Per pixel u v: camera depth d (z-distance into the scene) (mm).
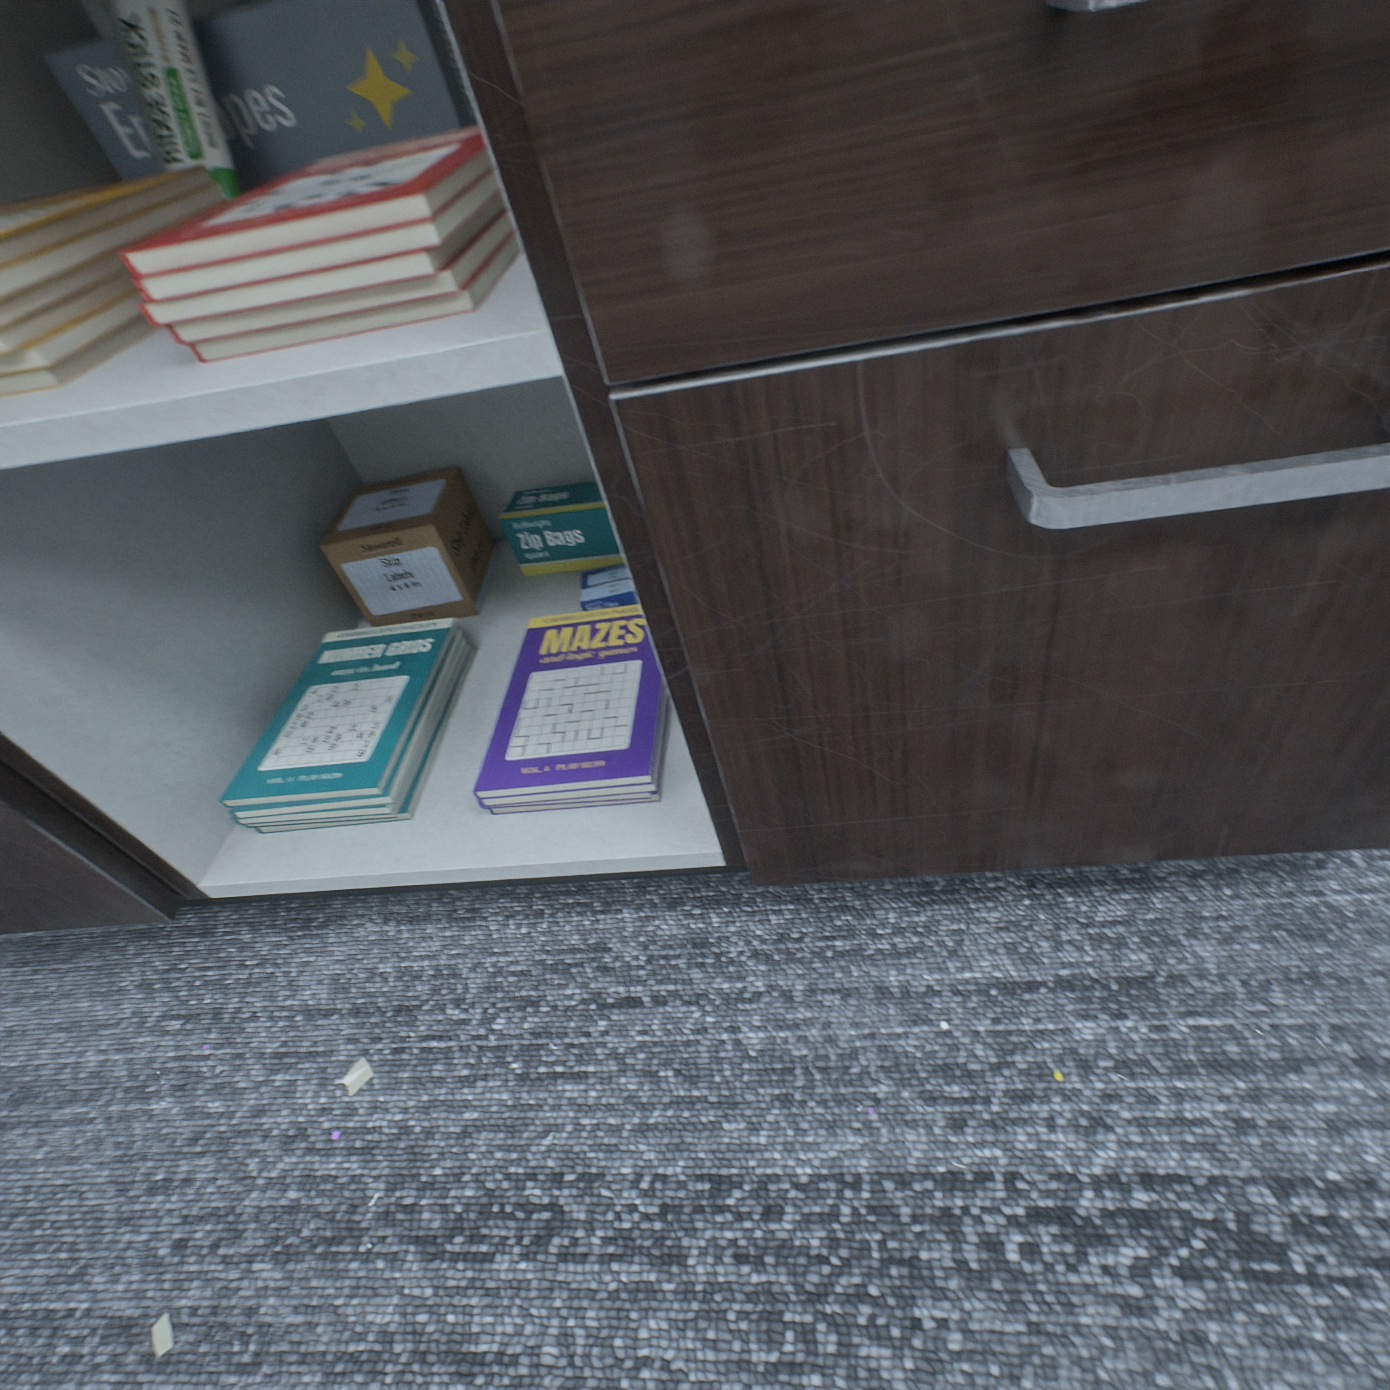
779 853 474
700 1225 451
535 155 242
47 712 482
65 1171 548
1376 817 425
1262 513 297
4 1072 615
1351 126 213
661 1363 411
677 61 209
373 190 313
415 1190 494
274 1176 517
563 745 559
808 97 213
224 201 462
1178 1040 475
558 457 802
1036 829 446
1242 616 332
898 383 267
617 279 248
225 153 493
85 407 320
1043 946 532
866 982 537
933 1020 510
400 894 668
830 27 202
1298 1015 474
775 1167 466
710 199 231
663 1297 430
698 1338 415
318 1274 471
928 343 259
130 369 353
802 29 203
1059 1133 451
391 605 754
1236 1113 443
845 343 259
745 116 216
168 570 578
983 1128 460
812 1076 499
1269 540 305
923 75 208
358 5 481
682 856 517
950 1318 402
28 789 486
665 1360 411
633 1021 548
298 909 677
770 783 426
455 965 607
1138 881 553
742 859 517
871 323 254
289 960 639
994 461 286
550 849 538
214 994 629
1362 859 536
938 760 407
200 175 451
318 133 526
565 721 578
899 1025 512
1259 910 523
